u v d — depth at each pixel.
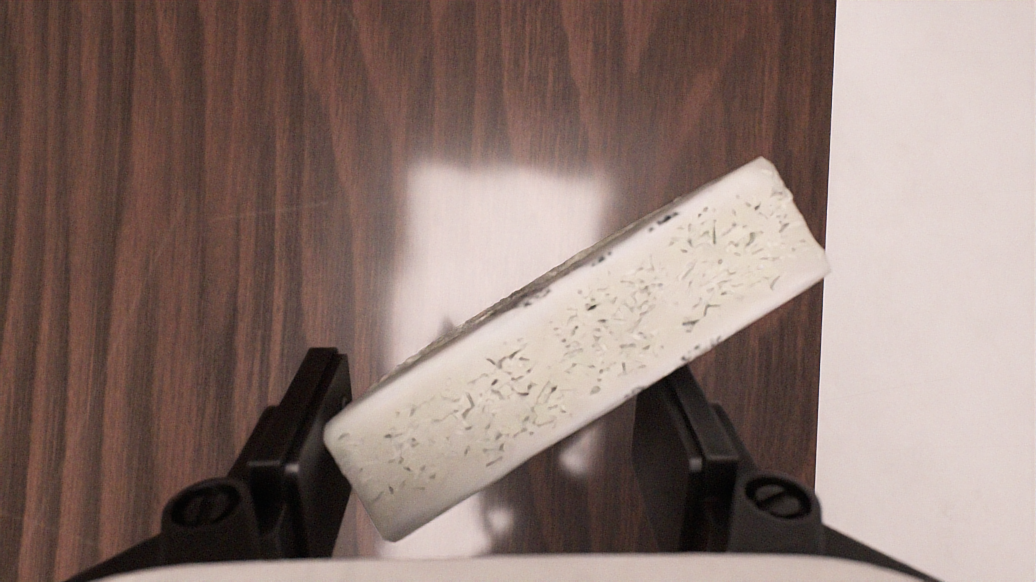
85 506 0.265
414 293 0.268
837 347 0.270
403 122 0.270
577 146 0.270
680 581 0.063
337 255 0.268
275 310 0.268
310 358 0.128
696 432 0.106
